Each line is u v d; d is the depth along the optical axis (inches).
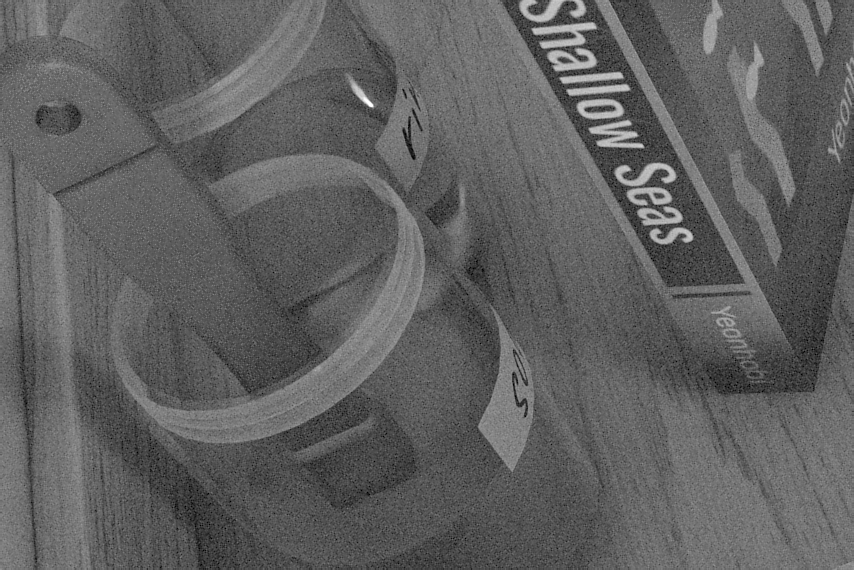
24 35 27.93
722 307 22.63
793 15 23.43
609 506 23.72
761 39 22.47
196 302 19.59
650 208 21.39
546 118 27.74
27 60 17.28
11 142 17.70
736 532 22.95
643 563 23.12
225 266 19.36
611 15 19.04
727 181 21.43
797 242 23.33
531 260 26.33
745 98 21.98
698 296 22.54
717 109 21.24
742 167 21.84
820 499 22.83
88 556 22.19
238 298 19.69
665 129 20.27
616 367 24.87
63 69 17.33
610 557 23.31
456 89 28.66
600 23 19.16
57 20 28.46
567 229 26.44
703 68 20.93
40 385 23.84
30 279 24.98
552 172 27.11
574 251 26.18
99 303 25.56
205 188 18.94
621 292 25.52
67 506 22.59
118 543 23.06
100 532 22.72
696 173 20.76
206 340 20.03
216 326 19.88
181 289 19.42
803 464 23.18
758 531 22.86
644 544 23.26
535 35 19.47
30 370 24.04
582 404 24.71
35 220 25.59
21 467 23.06
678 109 20.30
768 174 22.54
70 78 17.37
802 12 23.71
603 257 25.96
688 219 21.42
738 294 22.37
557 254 26.24
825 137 24.32
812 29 24.01
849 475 22.89
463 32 29.31
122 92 17.82
